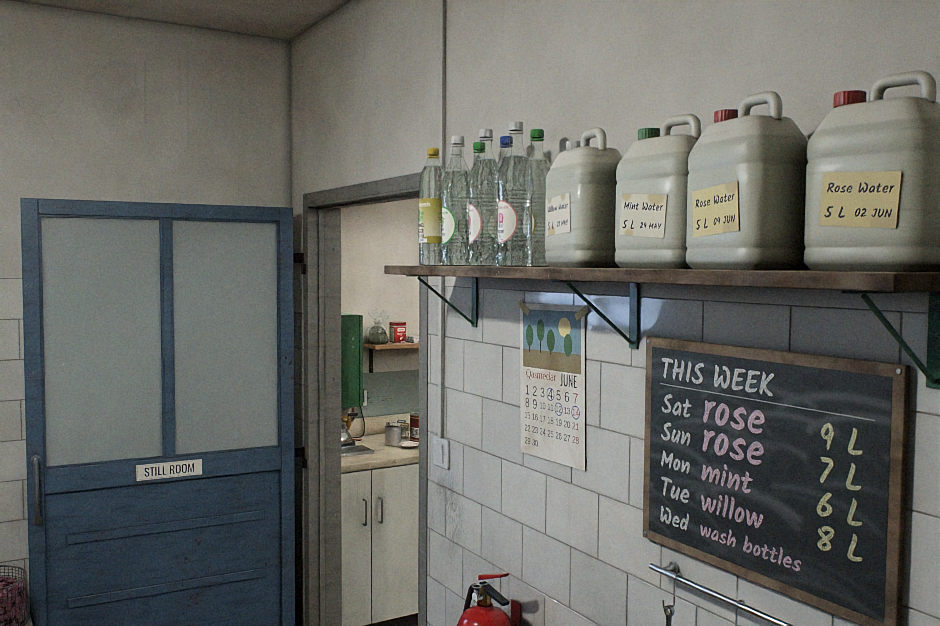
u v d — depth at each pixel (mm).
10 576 3146
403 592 4235
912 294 1267
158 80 3323
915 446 1269
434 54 2511
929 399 1249
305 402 3520
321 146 3306
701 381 1611
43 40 3110
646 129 1560
